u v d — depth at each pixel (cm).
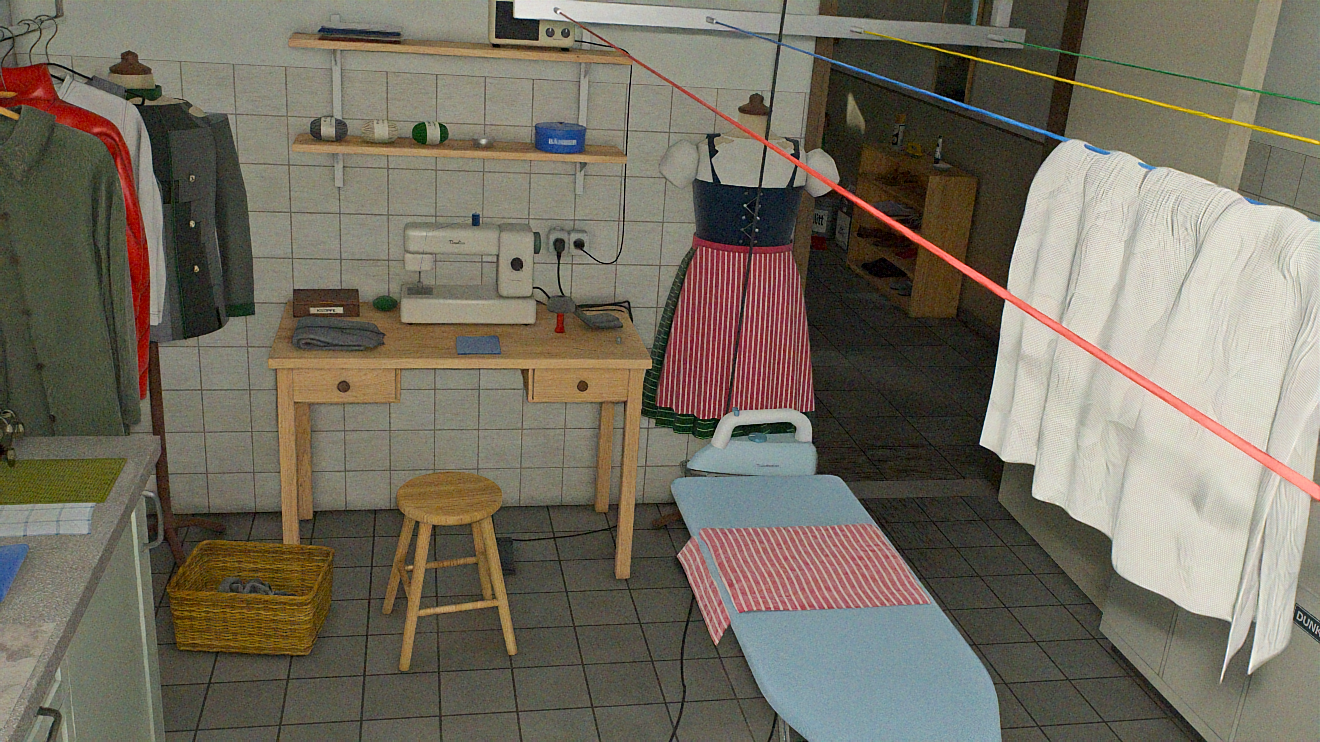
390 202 382.3
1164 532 89.9
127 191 256.4
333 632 344.6
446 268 393.2
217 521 401.8
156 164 322.5
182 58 355.9
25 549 194.8
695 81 387.7
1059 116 425.5
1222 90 328.1
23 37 345.9
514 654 340.2
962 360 621.4
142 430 392.4
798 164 83.6
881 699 182.0
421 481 339.6
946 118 712.2
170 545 363.9
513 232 370.6
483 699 319.8
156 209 281.4
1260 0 313.6
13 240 241.6
